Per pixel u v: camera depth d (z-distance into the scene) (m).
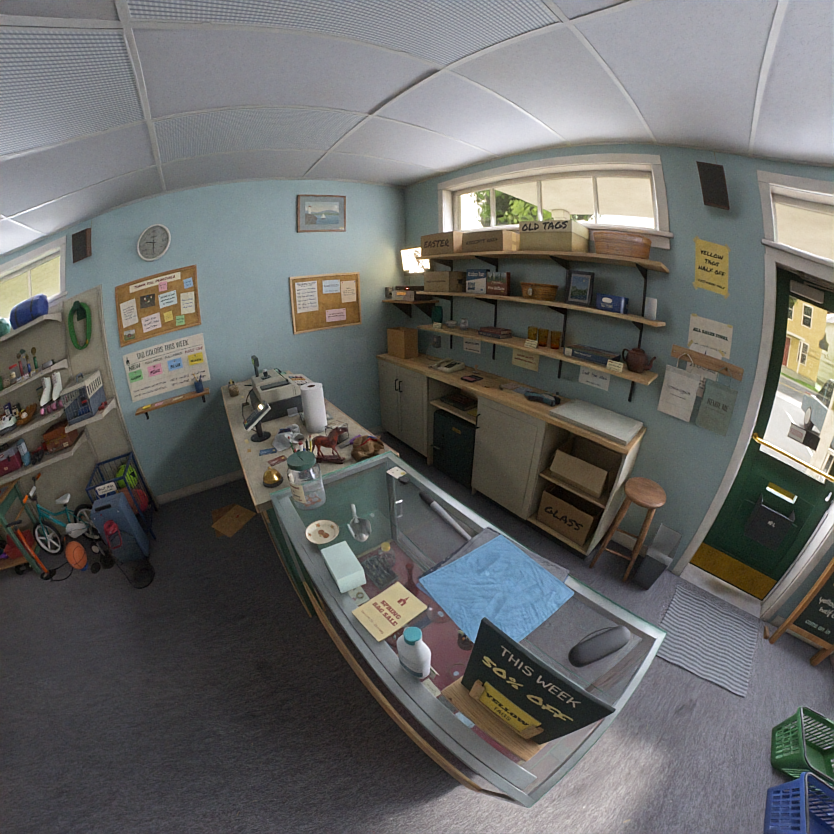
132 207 1.255
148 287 1.645
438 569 0.736
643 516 1.666
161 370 1.920
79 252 0.997
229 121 0.842
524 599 0.630
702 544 1.380
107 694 0.467
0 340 0.539
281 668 1.116
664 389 1.379
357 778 0.588
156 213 1.438
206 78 0.423
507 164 1.744
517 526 2.140
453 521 0.884
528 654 0.271
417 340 2.983
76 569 1.133
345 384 3.081
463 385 2.240
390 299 3.068
